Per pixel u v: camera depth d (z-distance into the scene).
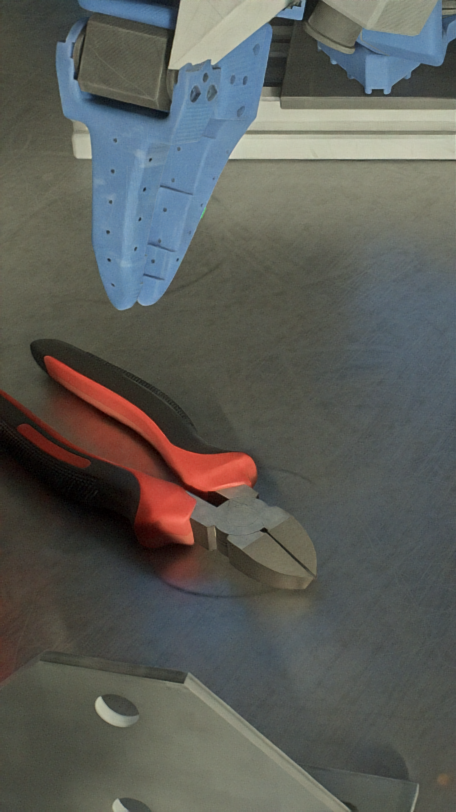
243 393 0.626
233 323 0.662
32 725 0.435
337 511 0.573
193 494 0.569
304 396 0.625
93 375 0.611
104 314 0.667
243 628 0.529
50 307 0.671
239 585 0.545
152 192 0.562
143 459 0.595
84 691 0.424
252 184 0.748
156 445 0.590
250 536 0.545
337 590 0.543
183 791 0.437
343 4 0.500
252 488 0.569
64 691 0.426
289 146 0.759
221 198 0.738
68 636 0.526
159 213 0.590
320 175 0.754
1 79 0.829
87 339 0.654
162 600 0.539
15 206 0.733
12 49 0.856
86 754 0.437
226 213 0.728
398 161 0.764
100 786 0.443
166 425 0.587
